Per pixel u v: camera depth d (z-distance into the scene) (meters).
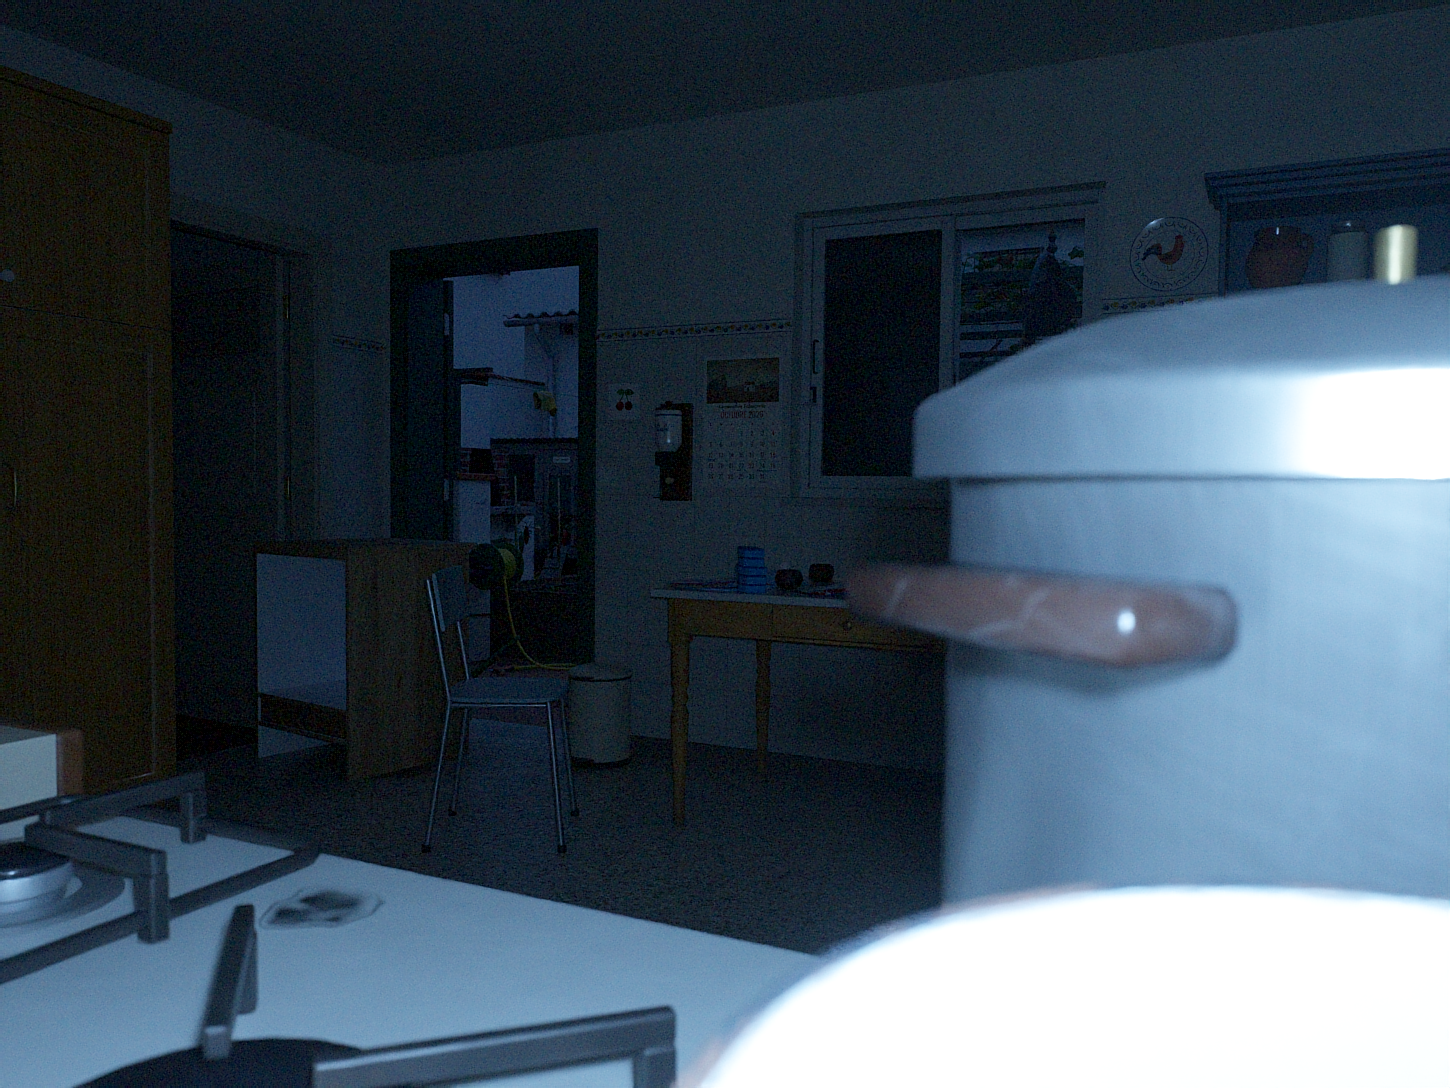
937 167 3.892
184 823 0.651
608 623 4.549
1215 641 0.199
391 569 4.154
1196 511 0.217
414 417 5.014
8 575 3.085
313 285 4.658
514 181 4.676
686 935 0.528
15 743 0.724
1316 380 0.193
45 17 3.437
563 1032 0.349
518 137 4.551
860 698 4.085
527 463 11.773
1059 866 0.245
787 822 3.618
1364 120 3.325
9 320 3.065
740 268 4.237
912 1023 0.124
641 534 4.464
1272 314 0.219
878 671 4.051
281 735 4.459
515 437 11.755
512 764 4.333
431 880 0.598
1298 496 0.205
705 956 0.505
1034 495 0.251
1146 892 0.138
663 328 4.381
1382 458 0.188
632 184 4.428
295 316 4.709
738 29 3.460
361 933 0.526
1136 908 0.138
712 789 4.007
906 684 4.006
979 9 3.296
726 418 4.275
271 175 4.445
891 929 0.123
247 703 4.894
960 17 3.353
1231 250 3.466
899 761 4.029
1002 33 3.465
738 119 4.216
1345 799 0.202
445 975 0.482
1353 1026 0.138
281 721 4.301
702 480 4.335
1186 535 0.219
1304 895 0.138
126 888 0.580
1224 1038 0.139
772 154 4.161
